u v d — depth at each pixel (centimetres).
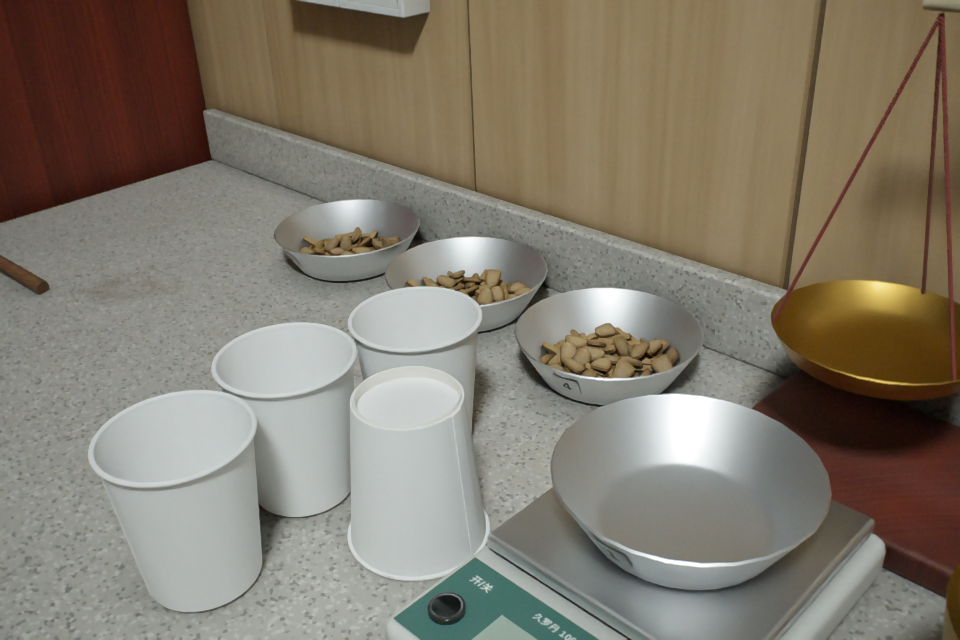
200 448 50.4
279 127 102.4
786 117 59.5
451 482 47.8
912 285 57.7
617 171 70.9
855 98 55.9
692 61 62.8
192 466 50.8
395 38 83.2
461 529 49.2
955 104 52.1
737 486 47.9
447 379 50.0
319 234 87.6
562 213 76.6
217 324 75.2
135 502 43.5
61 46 97.6
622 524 45.8
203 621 47.3
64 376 69.0
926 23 51.6
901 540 47.8
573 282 76.0
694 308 68.1
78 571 50.8
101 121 103.1
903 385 45.8
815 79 57.4
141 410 48.4
